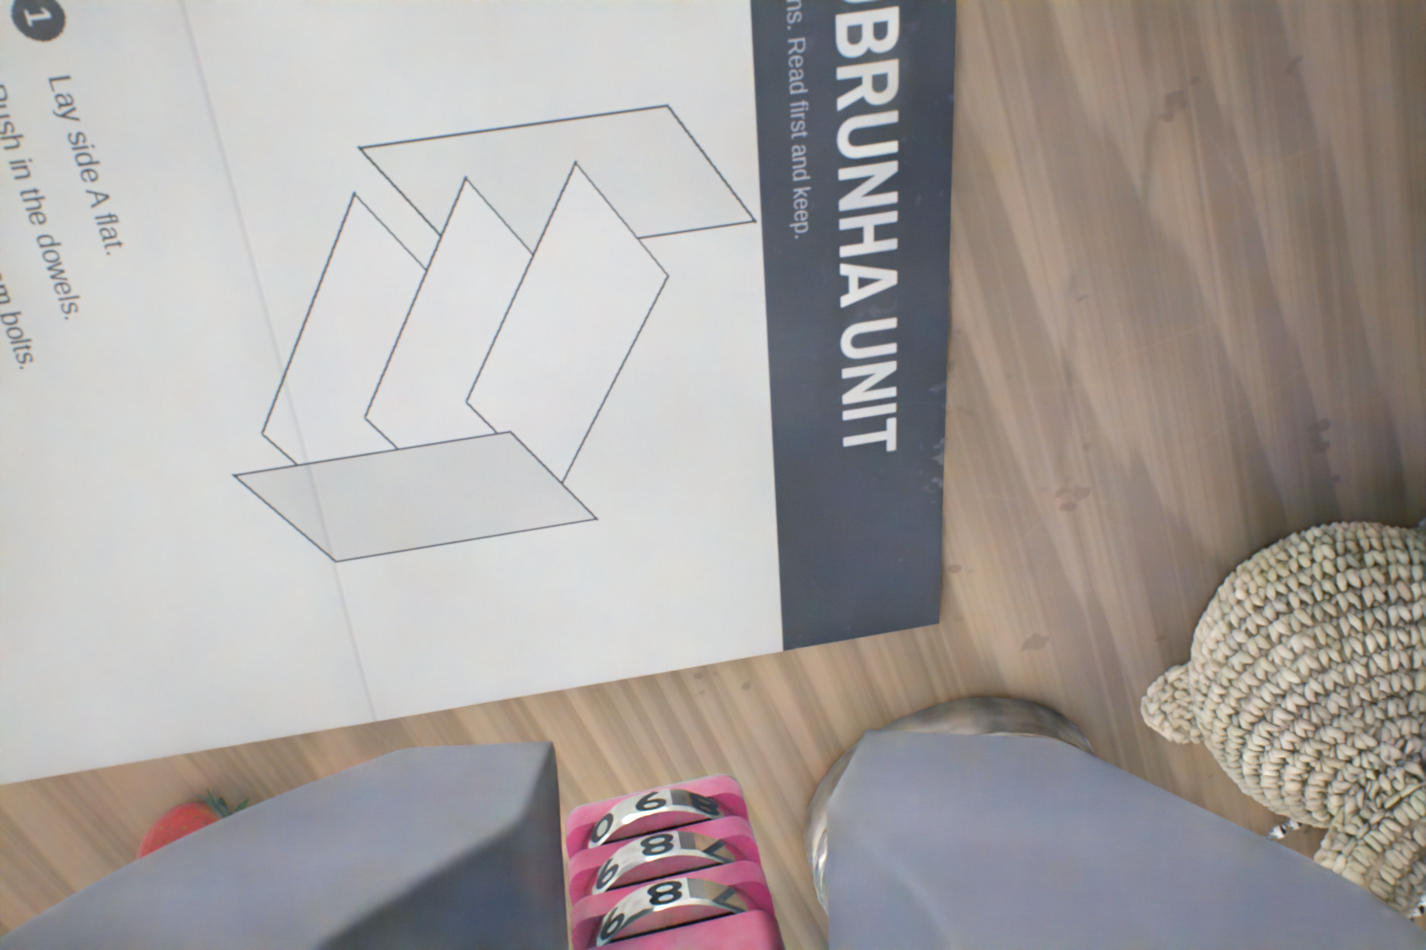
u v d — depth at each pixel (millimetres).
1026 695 324
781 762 323
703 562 285
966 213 255
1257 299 275
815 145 240
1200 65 247
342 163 229
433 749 118
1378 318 282
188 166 225
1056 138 250
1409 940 74
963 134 246
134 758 289
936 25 233
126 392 244
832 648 306
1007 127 247
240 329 241
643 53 227
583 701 303
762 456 273
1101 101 247
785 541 285
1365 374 290
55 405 243
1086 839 90
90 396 243
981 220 256
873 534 288
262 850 92
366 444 257
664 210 242
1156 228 263
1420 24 249
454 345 250
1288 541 295
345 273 239
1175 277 269
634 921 129
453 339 249
